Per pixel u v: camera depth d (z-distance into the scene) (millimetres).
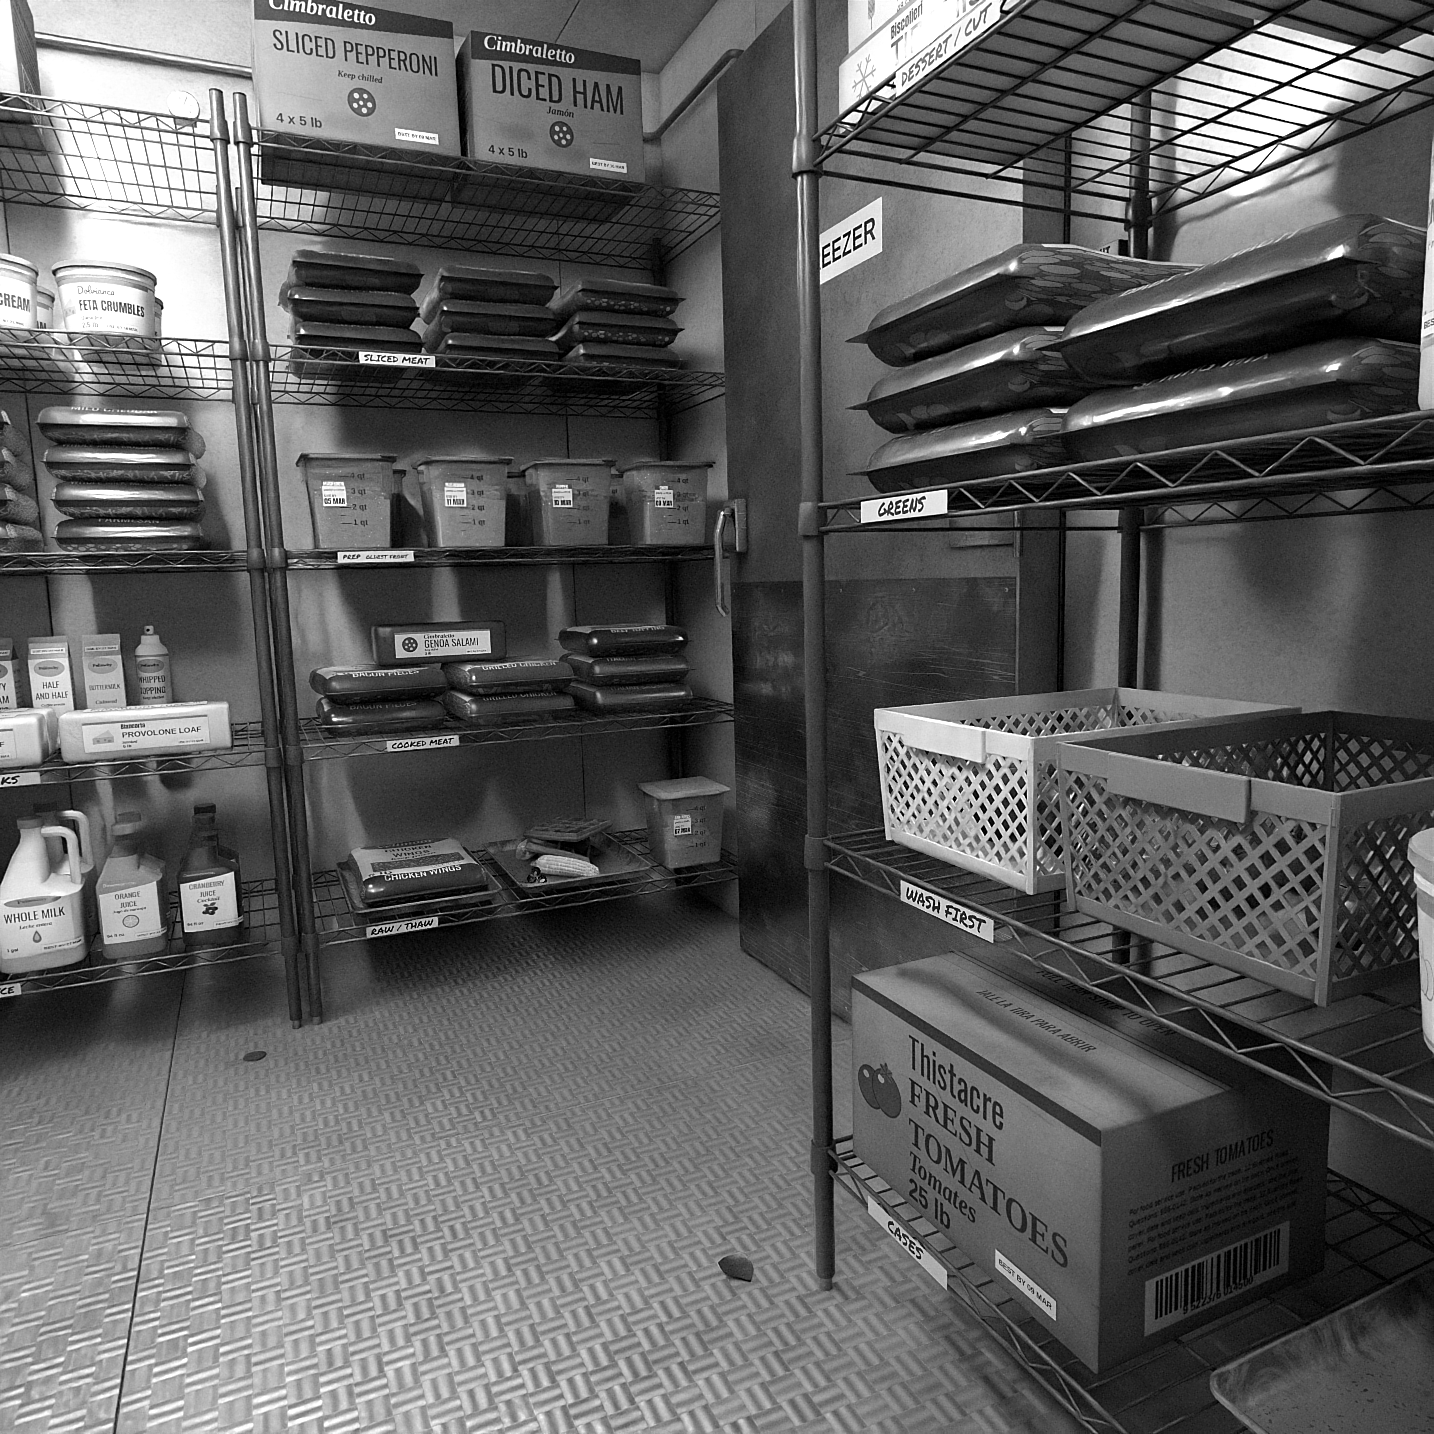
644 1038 2075
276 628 2524
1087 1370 1183
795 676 2180
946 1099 1093
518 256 2683
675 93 2724
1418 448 770
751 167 2178
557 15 2512
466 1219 1498
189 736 2049
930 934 1807
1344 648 1183
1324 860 712
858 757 1977
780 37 2028
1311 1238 1030
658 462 2397
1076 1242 928
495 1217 1501
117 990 2406
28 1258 1437
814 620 1209
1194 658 1372
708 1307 1303
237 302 1974
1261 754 1048
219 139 1931
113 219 2327
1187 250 1331
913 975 1243
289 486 2539
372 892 2274
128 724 2002
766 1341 1242
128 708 2030
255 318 1989
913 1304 1298
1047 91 1046
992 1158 1029
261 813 2591
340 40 2030
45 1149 1720
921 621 1757
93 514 1979
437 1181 1596
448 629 2382
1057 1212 948
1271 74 1208
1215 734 1018
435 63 2105
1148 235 1385
